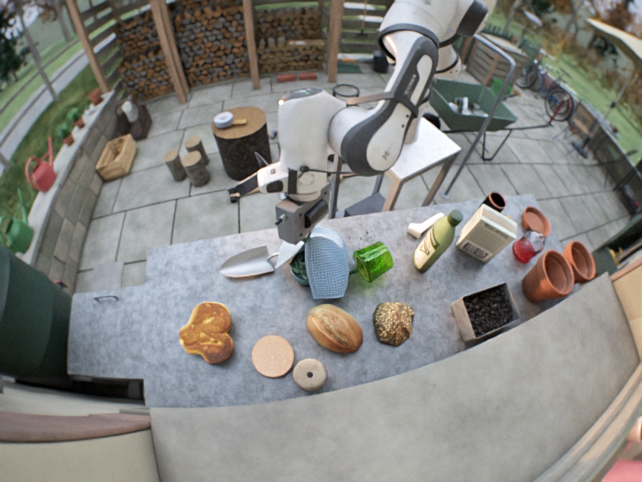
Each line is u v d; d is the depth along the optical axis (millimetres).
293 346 603
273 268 704
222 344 552
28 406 209
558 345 386
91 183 1736
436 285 702
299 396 542
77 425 173
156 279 658
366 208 1497
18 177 1979
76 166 1505
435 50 324
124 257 1574
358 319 646
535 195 2149
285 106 372
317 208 520
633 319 377
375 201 1527
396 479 277
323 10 2536
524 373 362
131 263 1562
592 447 223
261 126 1661
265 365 556
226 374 553
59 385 902
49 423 136
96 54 1676
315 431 322
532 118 3076
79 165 1547
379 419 334
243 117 1715
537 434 290
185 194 1885
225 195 1894
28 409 188
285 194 1887
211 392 525
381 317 619
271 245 739
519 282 716
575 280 616
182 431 298
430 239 620
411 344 617
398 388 361
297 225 490
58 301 777
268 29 2549
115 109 2055
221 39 2320
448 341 621
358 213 1476
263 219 1802
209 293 654
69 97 3111
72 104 2904
